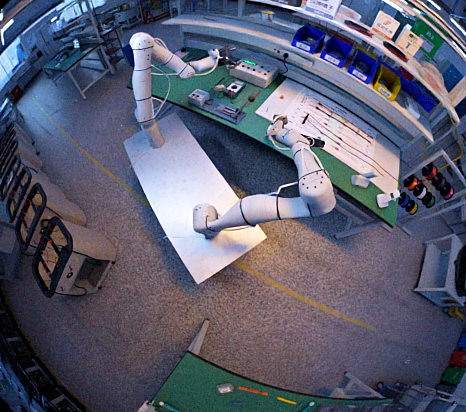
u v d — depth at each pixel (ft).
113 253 4.788
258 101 3.995
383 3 7.250
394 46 1.922
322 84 4.044
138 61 1.763
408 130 3.393
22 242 2.603
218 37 3.991
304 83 4.285
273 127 2.721
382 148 3.918
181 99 3.864
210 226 2.111
